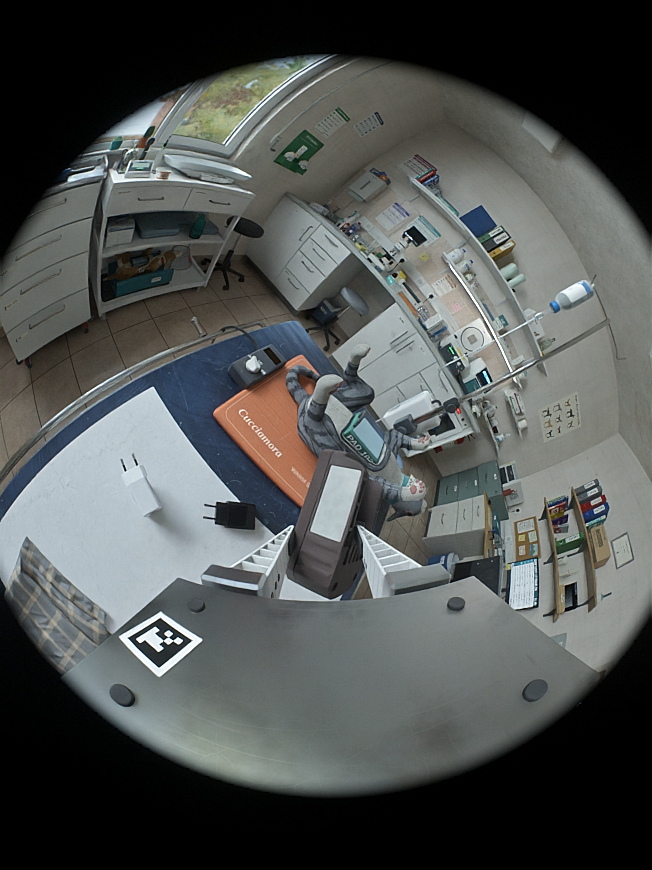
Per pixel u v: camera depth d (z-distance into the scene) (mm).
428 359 1515
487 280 1319
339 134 545
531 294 1138
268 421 394
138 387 251
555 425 1564
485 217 877
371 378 1839
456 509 1932
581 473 1292
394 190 1149
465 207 976
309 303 1829
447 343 1468
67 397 464
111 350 695
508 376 488
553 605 656
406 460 2299
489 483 1971
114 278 609
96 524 141
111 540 150
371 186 1136
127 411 227
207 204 565
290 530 144
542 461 1830
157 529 207
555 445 1648
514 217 774
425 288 1631
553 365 1327
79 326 525
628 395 633
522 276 1005
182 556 215
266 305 1697
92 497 150
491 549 1406
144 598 145
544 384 1476
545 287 1007
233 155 488
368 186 1145
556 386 1395
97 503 154
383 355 1675
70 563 82
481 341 1540
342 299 2102
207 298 1271
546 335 1242
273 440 386
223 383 371
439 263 1452
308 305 1862
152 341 899
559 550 959
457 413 1713
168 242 626
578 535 819
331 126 440
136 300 794
